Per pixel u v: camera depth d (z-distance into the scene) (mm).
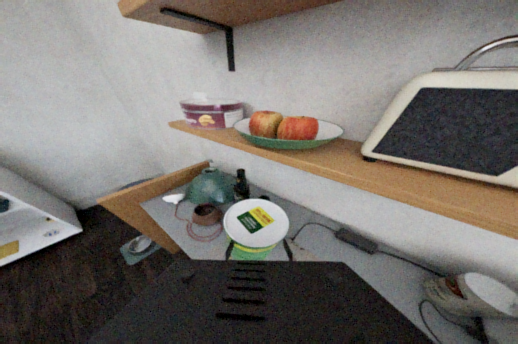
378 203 421
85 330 776
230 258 414
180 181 703
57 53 944
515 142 158
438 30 212
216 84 518
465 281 300
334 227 524
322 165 252
